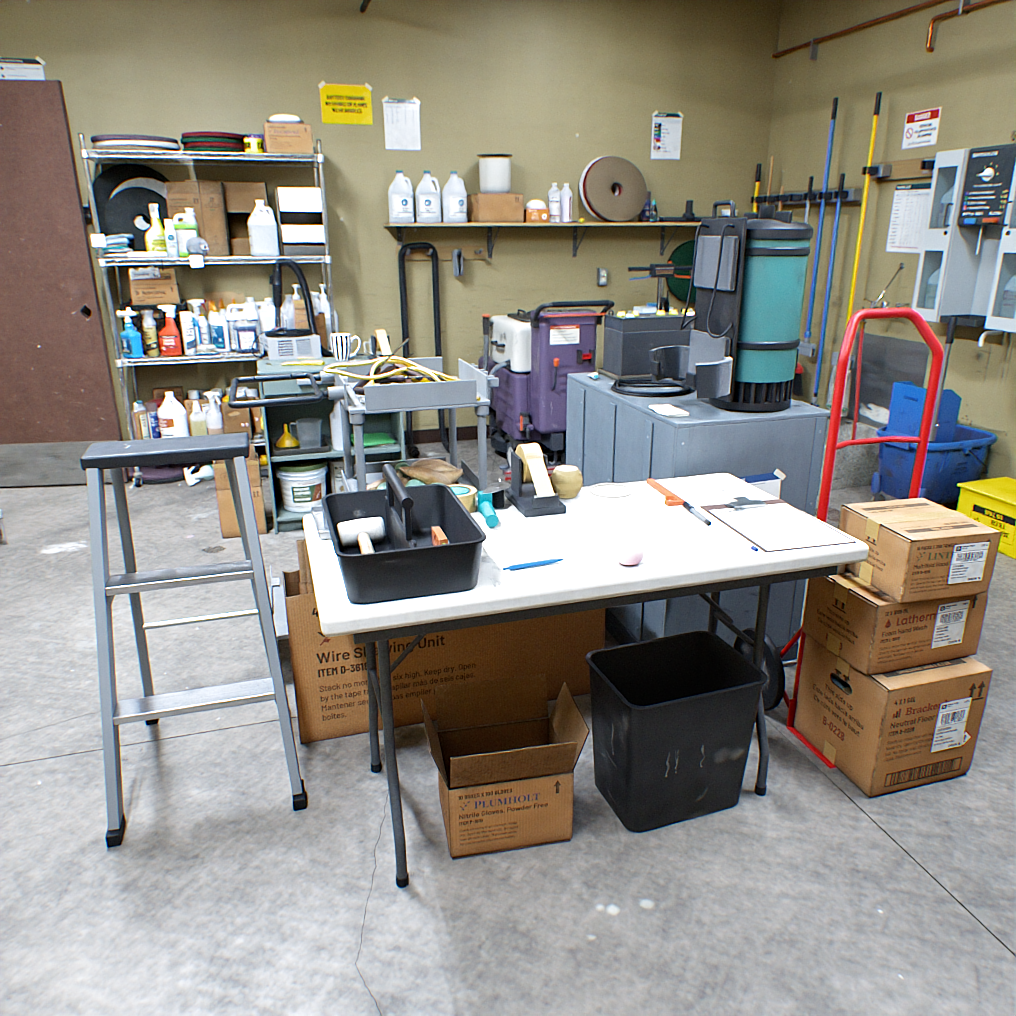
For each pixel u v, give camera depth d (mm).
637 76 5258
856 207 4913
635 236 5599
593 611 2488
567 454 3220
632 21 5140
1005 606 3171
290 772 2064
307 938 1697
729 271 2291
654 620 2602
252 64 4607
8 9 4210
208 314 4933
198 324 4664
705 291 2458
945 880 1841
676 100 5383
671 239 5684
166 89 4525
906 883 1833
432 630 1587
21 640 2939
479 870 1876
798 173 5396
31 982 1600
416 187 5077
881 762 2071
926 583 1985
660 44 5236
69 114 4430
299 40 4638
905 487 4061
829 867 1880
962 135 4138
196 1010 1542
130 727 2421
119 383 4934
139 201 4539
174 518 4180
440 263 5269
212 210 4608
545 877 1854
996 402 4106
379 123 4898
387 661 1719
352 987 1587
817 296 5339
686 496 2144
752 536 1854
